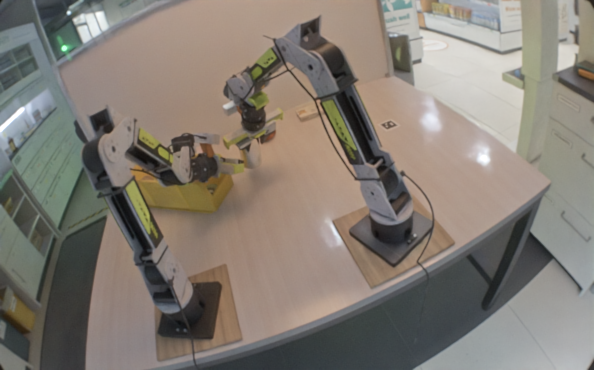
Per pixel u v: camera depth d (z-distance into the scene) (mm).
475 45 3454
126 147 483
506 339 949
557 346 792
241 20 1033
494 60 2975
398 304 1277
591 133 683
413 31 2978
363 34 1194
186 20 969
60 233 2461
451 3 3761
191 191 869
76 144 3374
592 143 691
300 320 577
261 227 808
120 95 1039
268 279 675
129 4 5944
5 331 1211
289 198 867
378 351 1132
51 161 2645
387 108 1112
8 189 1943
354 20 1148
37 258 1940
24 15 2340
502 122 2050
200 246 808
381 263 619
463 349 1004
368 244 648
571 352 727
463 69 2916
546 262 1123
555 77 765
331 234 730
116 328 640
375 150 595
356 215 741
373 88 1270
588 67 759
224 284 678
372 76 1320
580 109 703
